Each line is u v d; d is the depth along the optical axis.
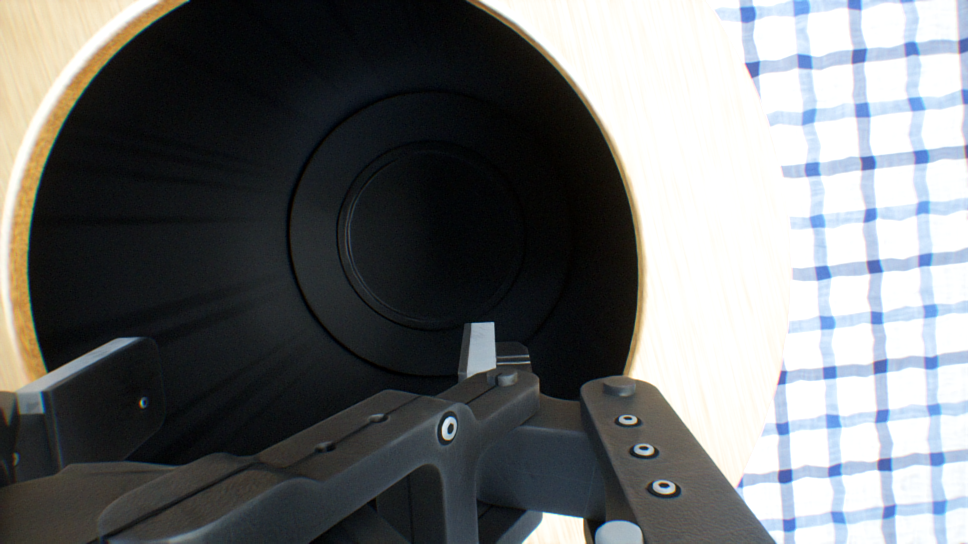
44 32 0.173
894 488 0.499
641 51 0.172
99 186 0.268
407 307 0.478
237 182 0.383
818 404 0.494
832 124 0.476
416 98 0.465
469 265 0.475
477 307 0.476
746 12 0.469
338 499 0.069
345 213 0.470
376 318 0.478
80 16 0.172
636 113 0.174
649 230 0.176
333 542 0.067
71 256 0.258
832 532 0.502
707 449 0.181
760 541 0.063
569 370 0.368
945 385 0.493
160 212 0.314
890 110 0.476
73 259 0.259
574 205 0.463
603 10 0.171
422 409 0.085
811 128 0.476
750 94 0.173
